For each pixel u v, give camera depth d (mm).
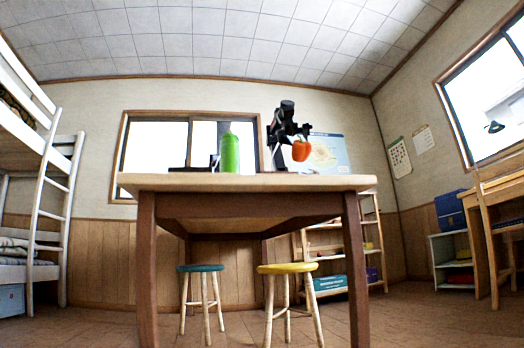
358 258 723
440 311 1110
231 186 671
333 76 2724
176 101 2458
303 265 993
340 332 1178
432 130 2072
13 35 1443
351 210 774
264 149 2477
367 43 2182
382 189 2630
